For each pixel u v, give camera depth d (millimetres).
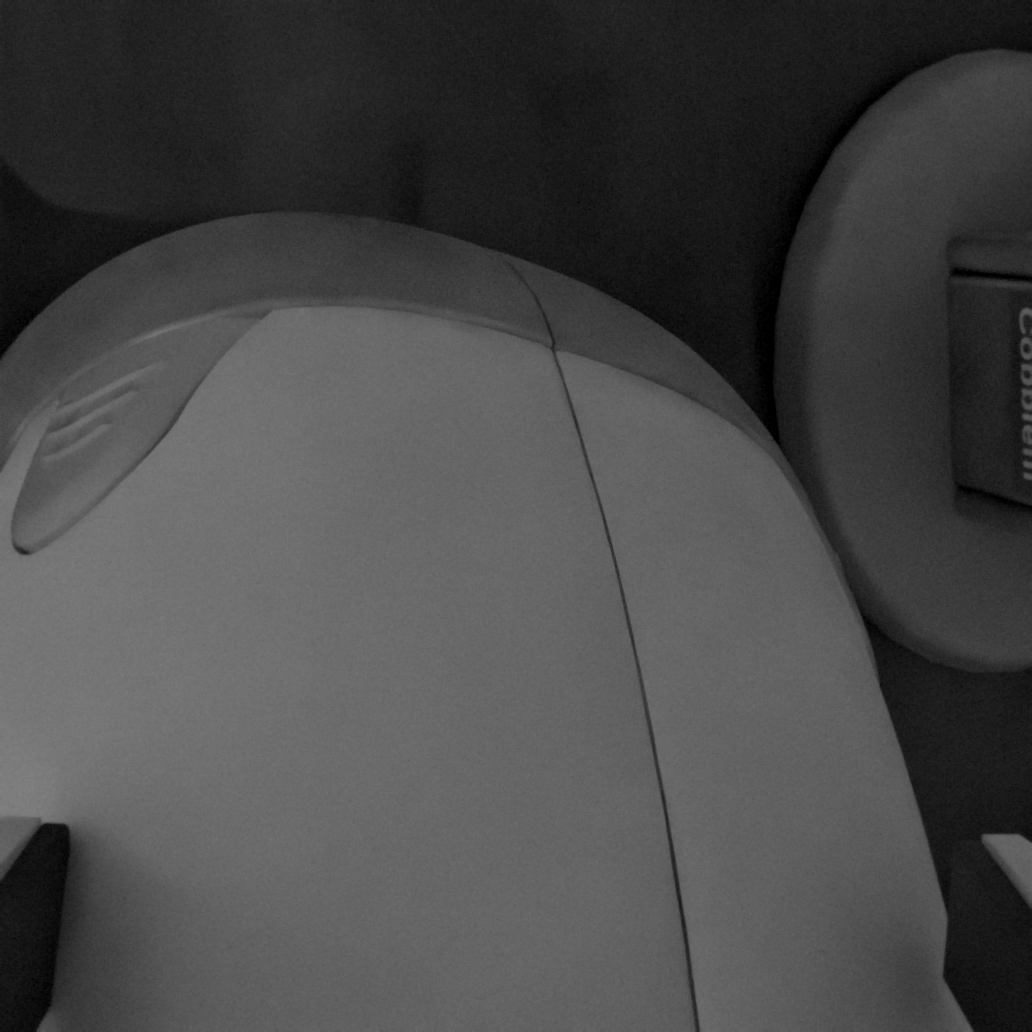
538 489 149
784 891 125
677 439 167
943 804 404
